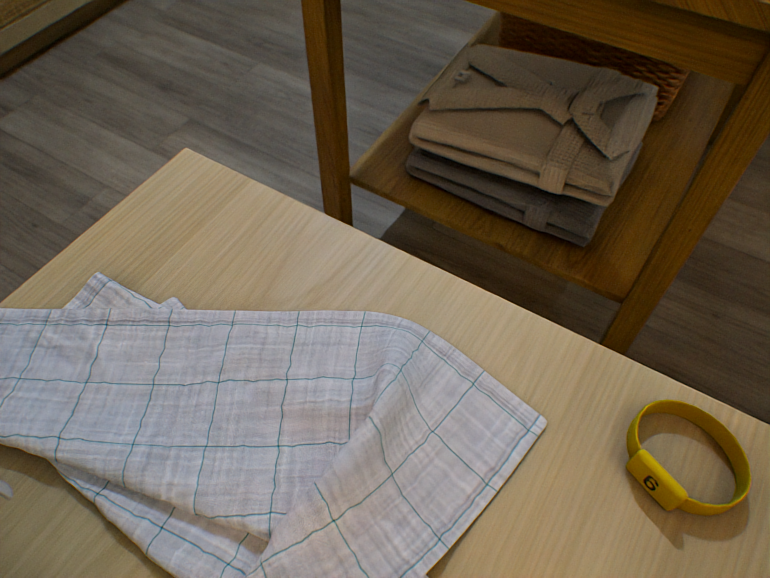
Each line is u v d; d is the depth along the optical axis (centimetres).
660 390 38.5
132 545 33.6
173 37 195.6
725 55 65.9
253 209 48.1
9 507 34.9
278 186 156.2
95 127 170.6
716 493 34.8
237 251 45.6
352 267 44.6
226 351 39.5
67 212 152.0
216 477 34.5
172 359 39.8
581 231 105.7
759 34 62.8
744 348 126.8
